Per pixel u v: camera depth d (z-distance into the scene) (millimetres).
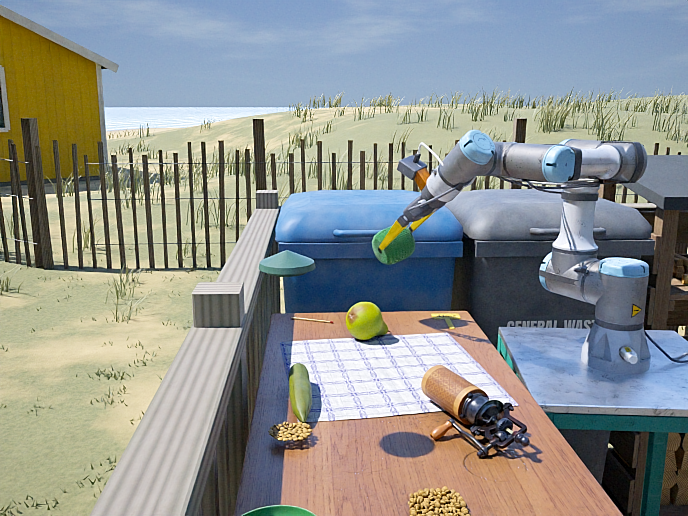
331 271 1741
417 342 1332
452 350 1289
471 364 1218
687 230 2297
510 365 1402
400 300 1772
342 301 1765
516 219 1732
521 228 1722
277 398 1079
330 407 1045
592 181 1314
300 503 794
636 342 1278
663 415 1138
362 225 1708
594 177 1316
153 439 709
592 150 1210
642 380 1248
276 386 1126
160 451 684
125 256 5239
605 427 1152
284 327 1426
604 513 774
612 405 1144
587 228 1354
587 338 1338
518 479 845
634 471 2022
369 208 1752
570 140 1362
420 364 1218
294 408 995
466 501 798
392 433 964
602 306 1295
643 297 1272
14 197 5199
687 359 1352
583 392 1196
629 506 2037
